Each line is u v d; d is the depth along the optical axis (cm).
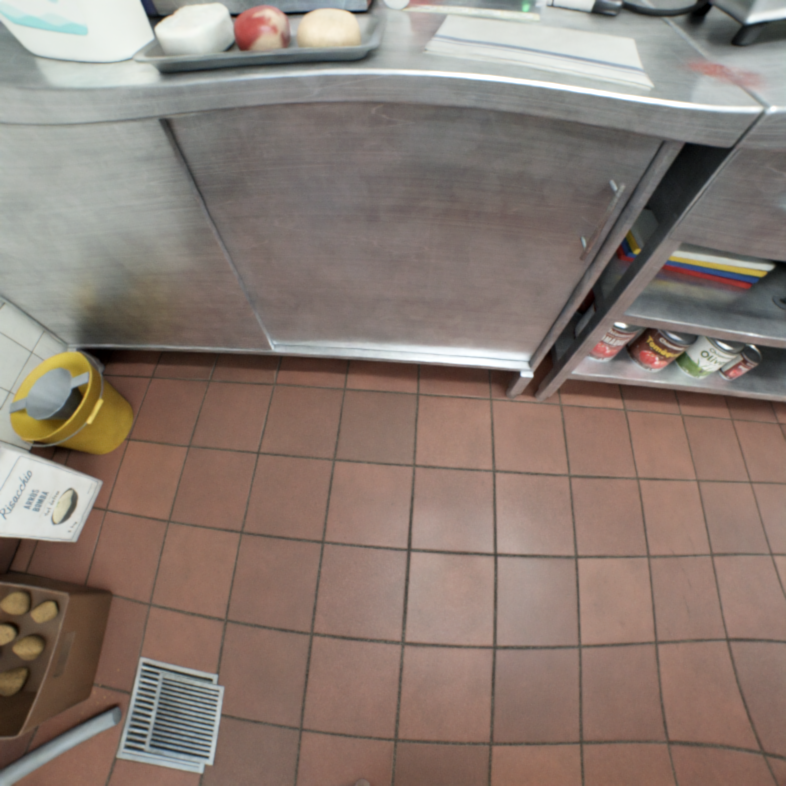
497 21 42.3
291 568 94.0
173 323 92.4
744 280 75.4
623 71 34.9
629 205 51.2
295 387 117.8
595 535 96.8
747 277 74.4
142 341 102.0
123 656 82.3
